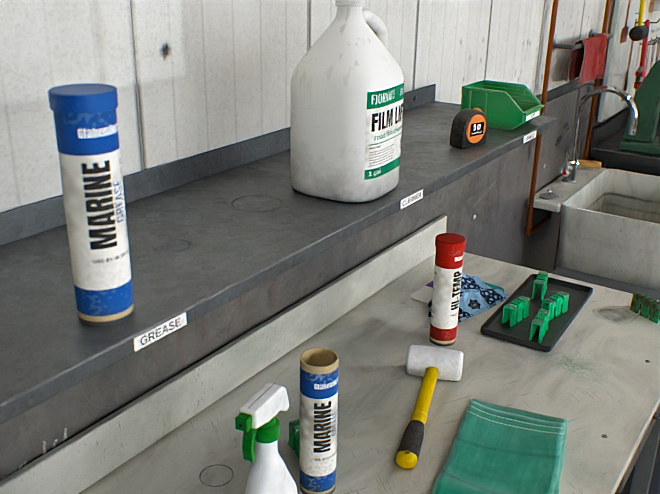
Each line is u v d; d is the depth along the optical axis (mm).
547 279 1785
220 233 978
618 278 2495
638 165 3024
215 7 1151
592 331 1614
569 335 1596
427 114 1675
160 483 1142
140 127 1081
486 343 1558
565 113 2739
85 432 1108
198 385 1294
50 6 918
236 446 1228
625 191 2927
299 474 1166
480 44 1988
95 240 705
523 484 1134
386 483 1150
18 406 630
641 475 1869
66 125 665
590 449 1236
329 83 1042
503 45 2118
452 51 1859
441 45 1803
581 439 1261
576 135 2691
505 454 1198
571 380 1431
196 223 1011
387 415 1315
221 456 1204
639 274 2450
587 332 1609
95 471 1134
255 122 1291
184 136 1157
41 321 747
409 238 1856
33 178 952
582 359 1504
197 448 1222
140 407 1185
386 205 1095
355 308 1696
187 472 1166
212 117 1200
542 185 2704
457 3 1824
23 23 894
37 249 918
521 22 2191
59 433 1082
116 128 691
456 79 1914
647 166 2972
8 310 768
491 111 1557
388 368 1460
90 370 688
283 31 1299
